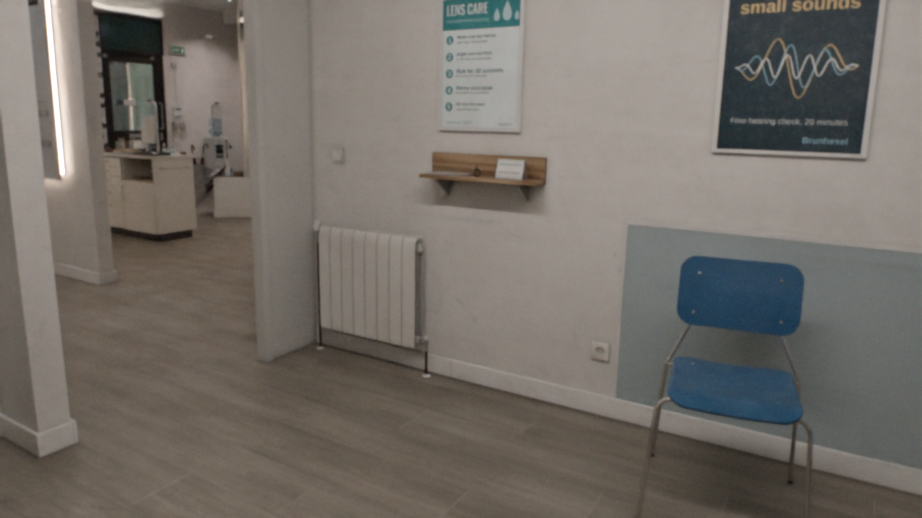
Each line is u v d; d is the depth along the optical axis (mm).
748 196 2394
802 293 2151
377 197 3317
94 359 3356
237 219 8191
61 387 2423
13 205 2207
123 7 9693
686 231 2530
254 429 2640
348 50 3268
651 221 2595
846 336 2291
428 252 3203
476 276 3077
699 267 2289
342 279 3378
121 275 5162
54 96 4730
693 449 2547
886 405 2257
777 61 2262
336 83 3343
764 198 2366
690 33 2411
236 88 11694
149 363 3321
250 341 3691
